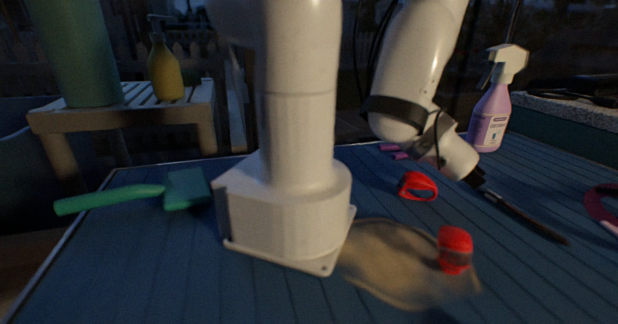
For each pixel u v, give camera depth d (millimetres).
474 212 390
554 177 482
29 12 545
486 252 320
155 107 636
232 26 269
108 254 312
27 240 590
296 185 283
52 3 527
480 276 289
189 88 824
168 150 2546
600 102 596
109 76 636
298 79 237
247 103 676
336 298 265
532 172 498
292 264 293
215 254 314
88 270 292
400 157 536
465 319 247
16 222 686
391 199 417
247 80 1522
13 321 246
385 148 574
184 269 295
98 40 601
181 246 325
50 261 305
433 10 313
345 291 272
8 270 610
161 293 268
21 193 673
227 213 315
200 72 2377
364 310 254
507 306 259
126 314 249
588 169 509
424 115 335
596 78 681
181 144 2675
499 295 269
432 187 392
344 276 288
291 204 268
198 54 2316
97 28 595
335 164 345
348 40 6167
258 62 245
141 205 397
